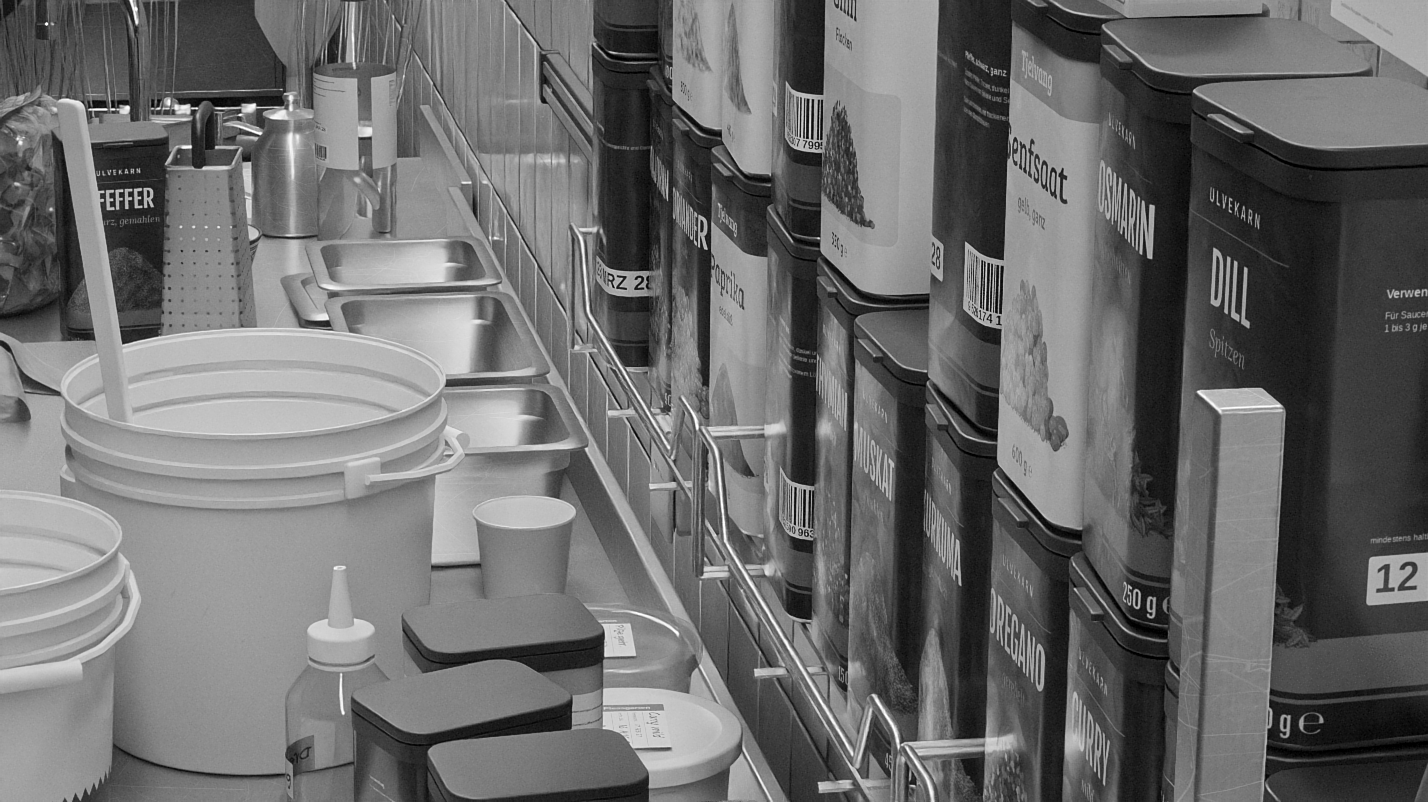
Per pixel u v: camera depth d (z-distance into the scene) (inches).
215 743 93.82
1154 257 47.96
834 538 68.19
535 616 77.95
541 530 102.33
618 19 86.47
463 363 125.30
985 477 57.97
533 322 135.01
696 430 74.91
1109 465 50.33
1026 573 54.69
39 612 85.48
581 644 76.72
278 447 91.09
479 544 103.45
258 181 149.98
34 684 84.95
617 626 93.08
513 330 121.19
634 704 87.88
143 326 132.49
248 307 128.27
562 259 126.97
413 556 95.02
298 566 92.37
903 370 61.85
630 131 87.17
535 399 114.23
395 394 99.06
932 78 64.59
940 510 60.01
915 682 63.25
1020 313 54.37
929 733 61.48
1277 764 45.25
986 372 57.61
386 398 99.33
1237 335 45.11
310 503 91.70
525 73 134.20
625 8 86.33
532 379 117.27
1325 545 44.38
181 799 92.63
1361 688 45.06
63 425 94.28
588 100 117.81
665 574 103.60
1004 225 56.78
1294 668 44.85
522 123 135.56
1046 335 53.04
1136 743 49.79
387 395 99.29
